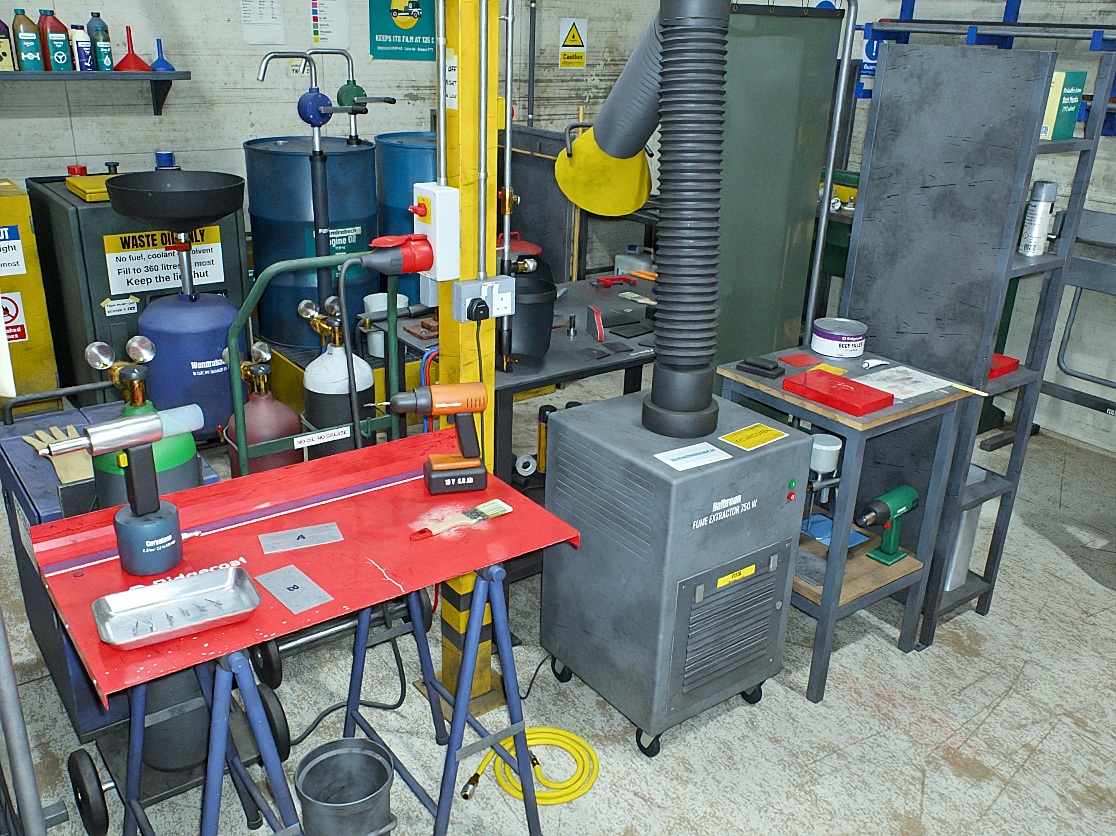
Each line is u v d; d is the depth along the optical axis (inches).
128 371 77.77
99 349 80.11
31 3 167.09
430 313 124.20
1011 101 99.30
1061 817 95.51
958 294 108.07
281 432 104.74
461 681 77.35
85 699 90.87
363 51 203.91
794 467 96.60
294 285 174.94
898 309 114.48
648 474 89.03
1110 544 146.91
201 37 184.58
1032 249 110.14
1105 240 161.94
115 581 69.52
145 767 89.43
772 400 105.89
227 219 166.51
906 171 110.14
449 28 82.63
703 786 97.46
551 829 91.61
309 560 73.07
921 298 111.80
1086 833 93.74
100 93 177.56
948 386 107.17
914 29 181.23
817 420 101.50
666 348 94.03
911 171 109.65
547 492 102.97
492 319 92.98
